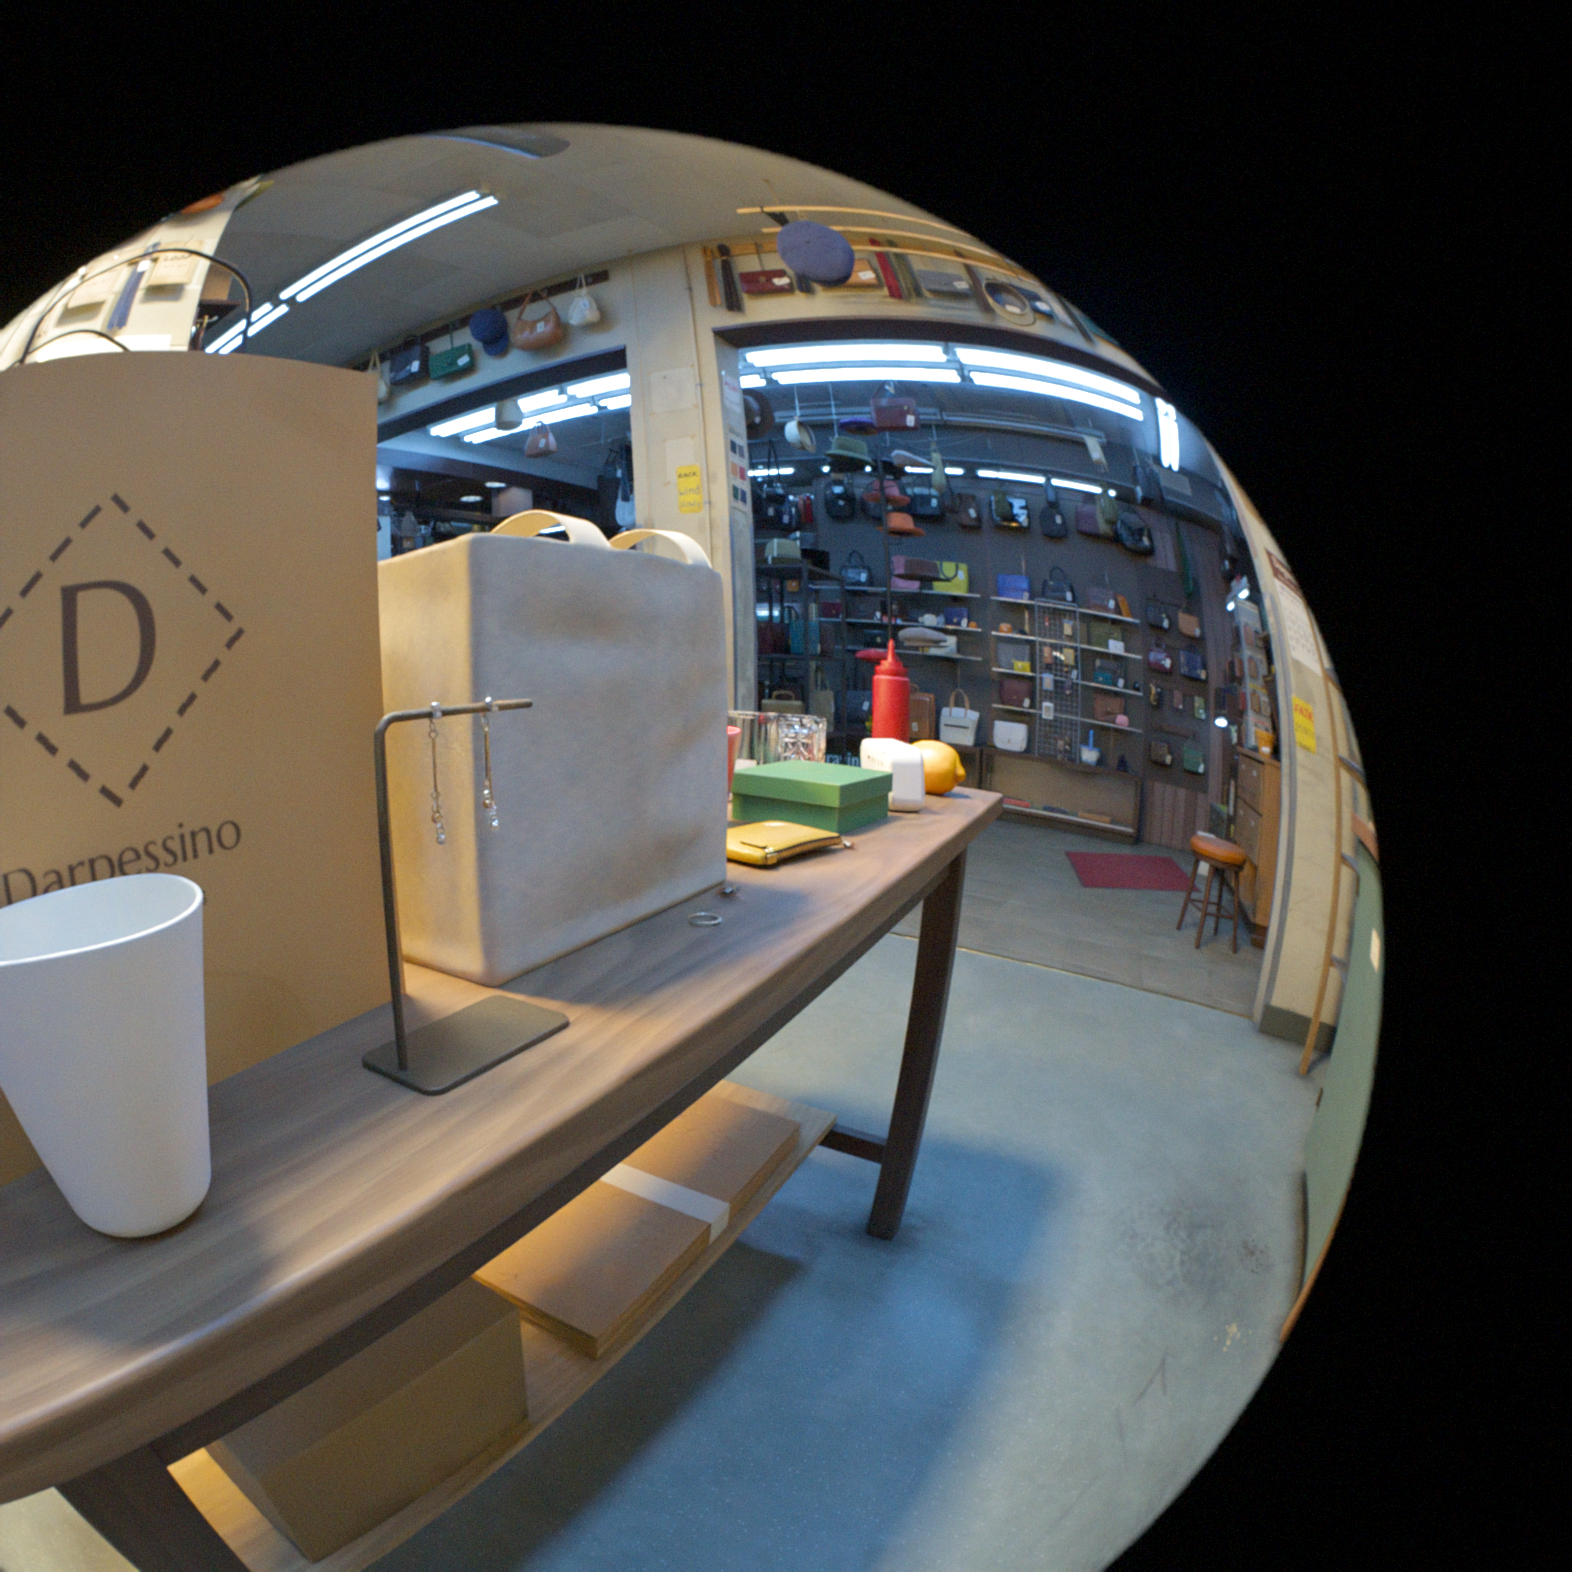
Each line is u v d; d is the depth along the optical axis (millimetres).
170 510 238
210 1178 249
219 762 288
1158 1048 1761
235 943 310
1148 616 3812
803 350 3182
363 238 1890
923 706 4942
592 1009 375
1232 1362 674
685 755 487
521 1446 719
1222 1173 1184
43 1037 172
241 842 304
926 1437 830
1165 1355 800
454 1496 644
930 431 4055
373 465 310
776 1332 1077
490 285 2604
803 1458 841
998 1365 922
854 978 2365
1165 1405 694
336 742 334
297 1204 238
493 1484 840
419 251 2149
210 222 955
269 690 299
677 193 1597
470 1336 648
